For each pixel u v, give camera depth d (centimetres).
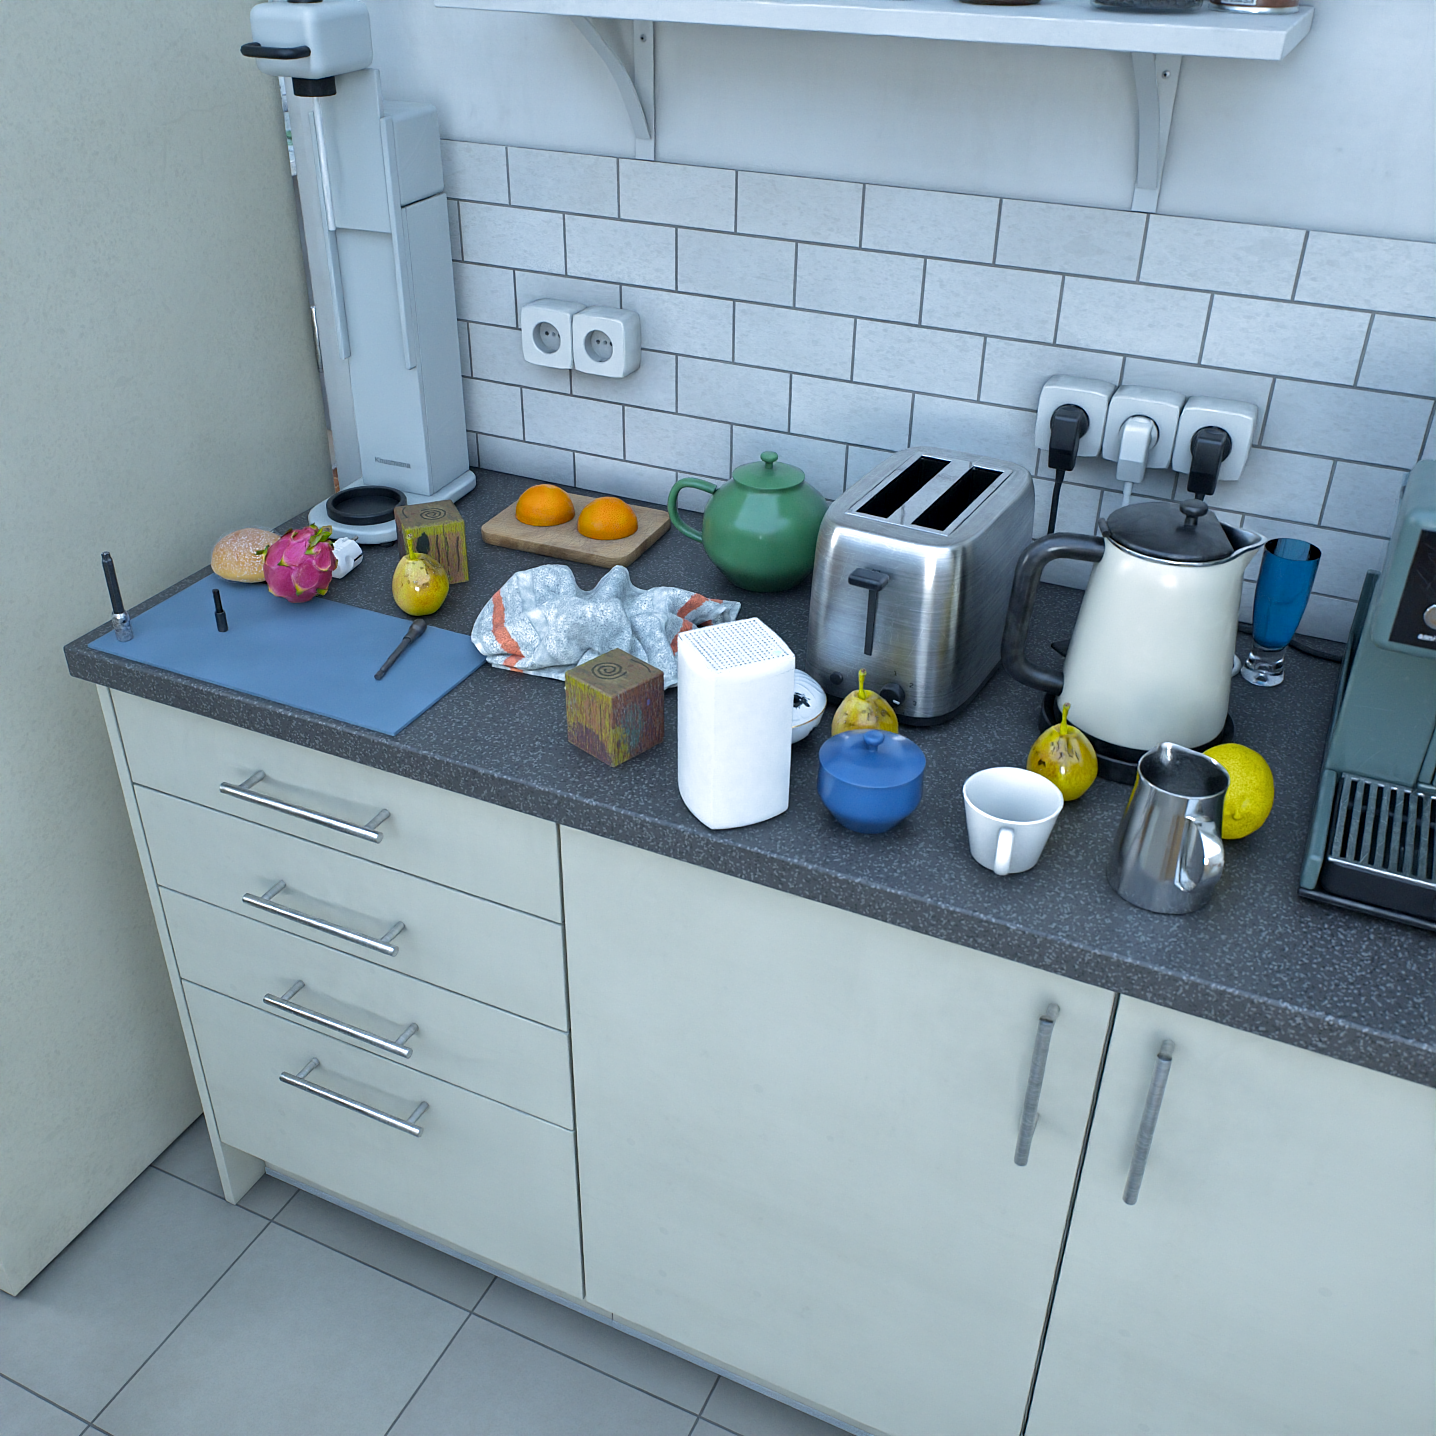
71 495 163.6
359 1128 175.6
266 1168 203.6
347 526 171.2
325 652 148.6
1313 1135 113.7
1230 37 112.3
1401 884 110.7
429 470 177.6
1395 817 117.2
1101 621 127.1
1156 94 128.2
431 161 164.1
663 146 160.5
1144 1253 127.9
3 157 145.7
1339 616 151.9
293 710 139.5
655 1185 154.8
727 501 157.8
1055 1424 144.7
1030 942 113.0
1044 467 158.3
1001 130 144.1
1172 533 123.3
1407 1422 123.9
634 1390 176.4
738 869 123.0
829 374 164.2
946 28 121.0
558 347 175.5
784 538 155.6
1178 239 141.1
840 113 150.2
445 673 145.1
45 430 158.3
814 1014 131.6
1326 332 139.3
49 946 176.9
